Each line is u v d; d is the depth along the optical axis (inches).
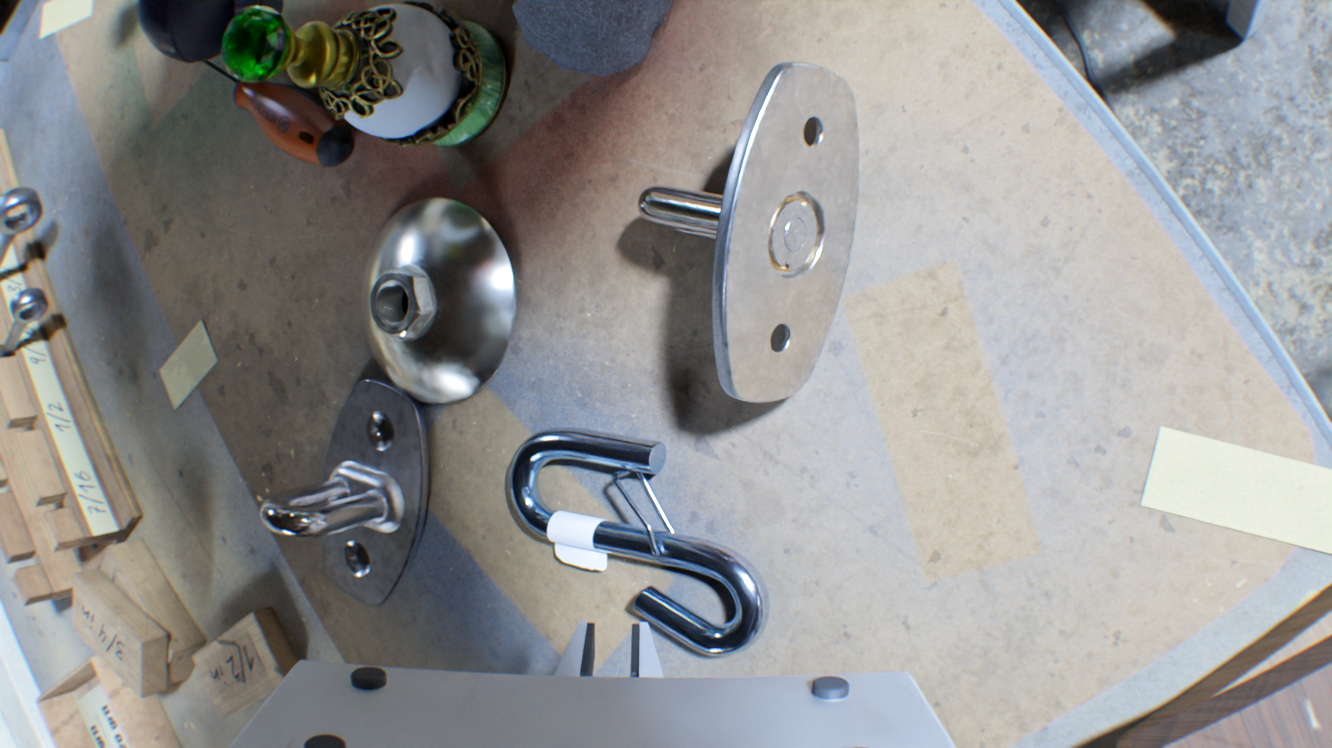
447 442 15.38
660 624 13.26
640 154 13.42
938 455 11.81
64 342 20.83
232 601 18.58
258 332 17.40
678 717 5.75
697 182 13.05
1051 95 10.81
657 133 13.27
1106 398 10.79
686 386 13.35
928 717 5.66
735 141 12.76
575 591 14.46
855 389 12.26
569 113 13.90
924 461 11.90
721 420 13.15
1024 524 11.35
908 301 11.86
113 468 20.00
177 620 19.05
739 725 5.64
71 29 20.65
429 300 14.38
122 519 19.87
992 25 11.06
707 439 13.27
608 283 13.80
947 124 11.44
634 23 12.47
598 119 13.69
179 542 19.34
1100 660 10.95
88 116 20.22
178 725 20.30
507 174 14.47
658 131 13.26
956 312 11.59
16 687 23.69
